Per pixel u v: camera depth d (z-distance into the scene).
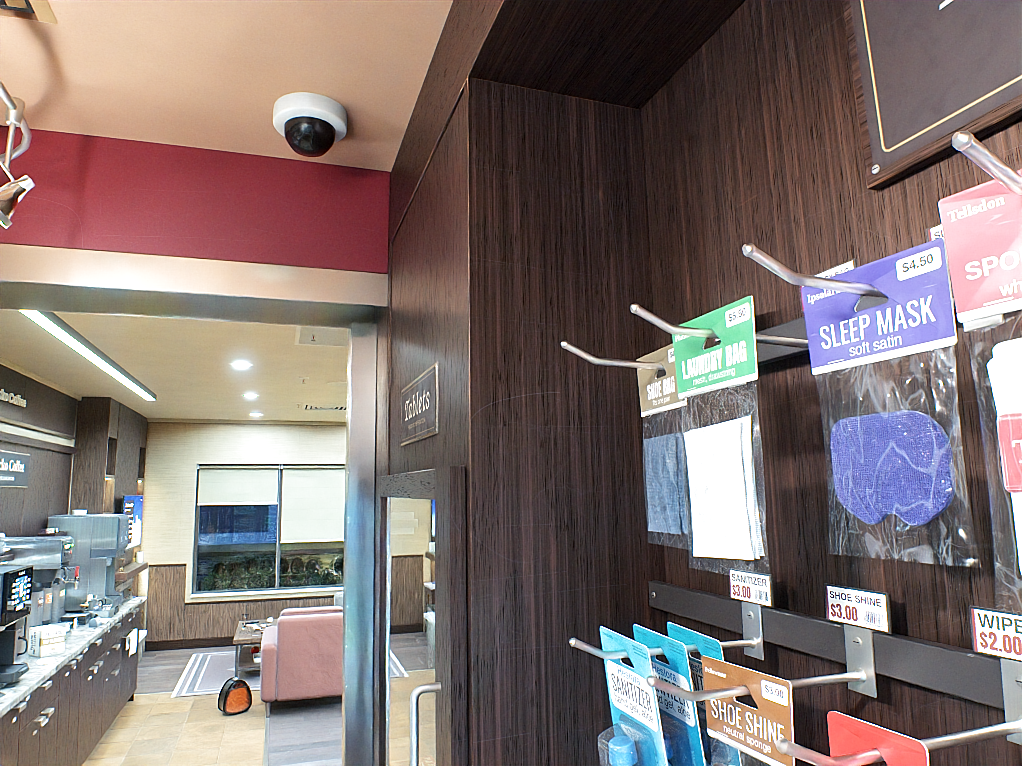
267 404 6.901
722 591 0.697
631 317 0.841
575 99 0.866
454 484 0.746
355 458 1.454
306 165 1.367
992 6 0.424
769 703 0.435
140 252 1.237
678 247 0.802
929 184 0.482
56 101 1.124
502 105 0.829
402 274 1.245
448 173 0.915
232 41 0.991
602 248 0.843
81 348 3.860
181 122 1.208
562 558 0.760
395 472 1.238
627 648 0.560
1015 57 0.409
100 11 0.913
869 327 0.383
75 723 3.972
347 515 1.430
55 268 1.185
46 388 5.188
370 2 0.919
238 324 3.581
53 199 1.201
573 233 0.833
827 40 0.581
